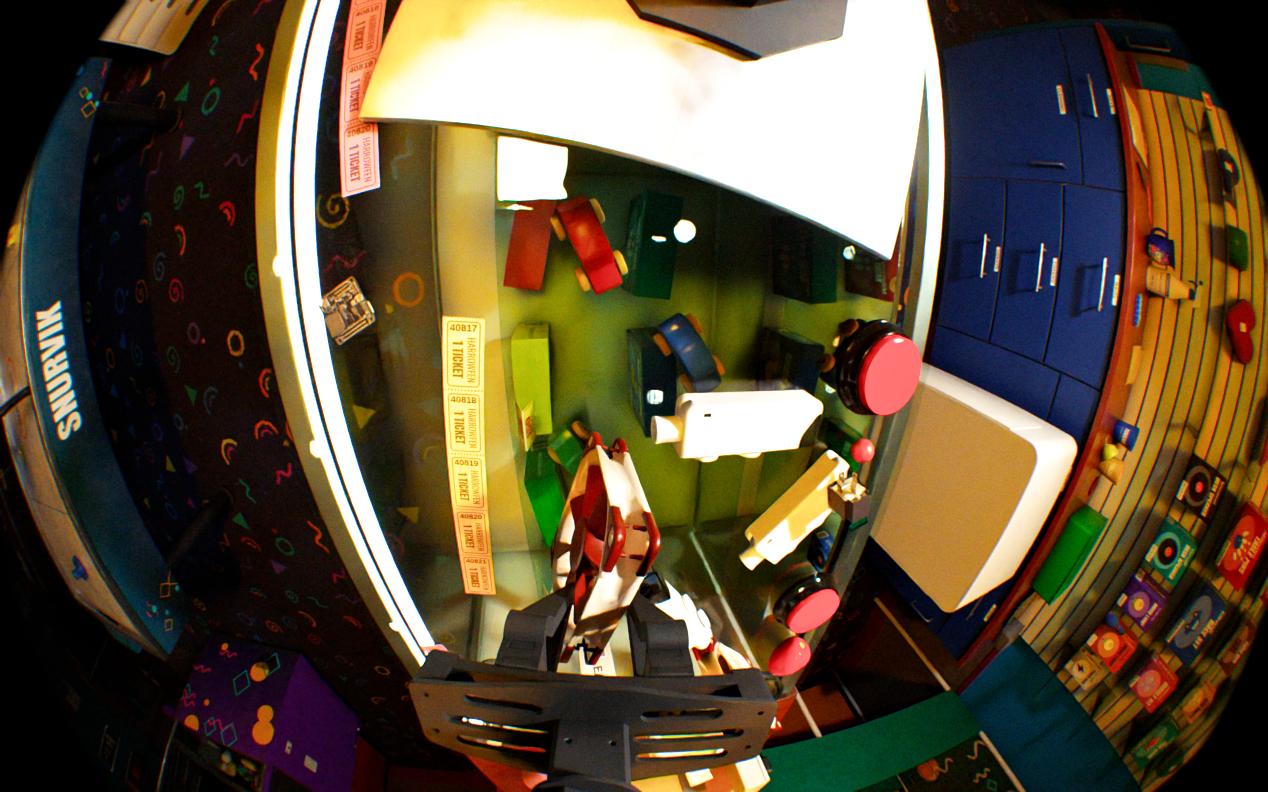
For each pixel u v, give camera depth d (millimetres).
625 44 183
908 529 987
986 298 1068
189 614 620
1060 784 481
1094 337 654
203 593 1196
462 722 122
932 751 1147
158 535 1004
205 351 865
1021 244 870
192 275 750
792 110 218
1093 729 493
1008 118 736
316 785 980
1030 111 634
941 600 822
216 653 1127
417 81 166
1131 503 675
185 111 464
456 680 134
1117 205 455
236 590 1241
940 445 899
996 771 900
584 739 113
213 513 938
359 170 187
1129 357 608
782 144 228
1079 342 713
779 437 300
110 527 359
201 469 999
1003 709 1083
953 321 1241
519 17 162
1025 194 793
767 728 129
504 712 121
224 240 760
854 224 260
